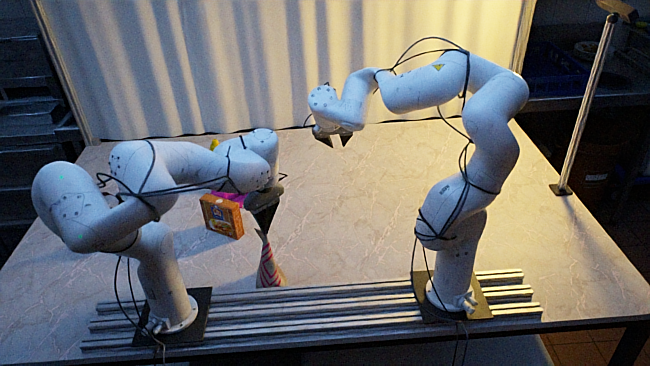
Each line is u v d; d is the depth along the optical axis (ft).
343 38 6.278
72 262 4.837
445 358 6.233
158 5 5.879
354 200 5.472
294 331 3.925
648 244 8.836
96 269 4.739
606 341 7.194
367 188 5.652
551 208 5.198
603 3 4.339
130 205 2.525
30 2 5.612
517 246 4.740
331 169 6.018
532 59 8.782
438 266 3.863
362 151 6.339
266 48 6.238
